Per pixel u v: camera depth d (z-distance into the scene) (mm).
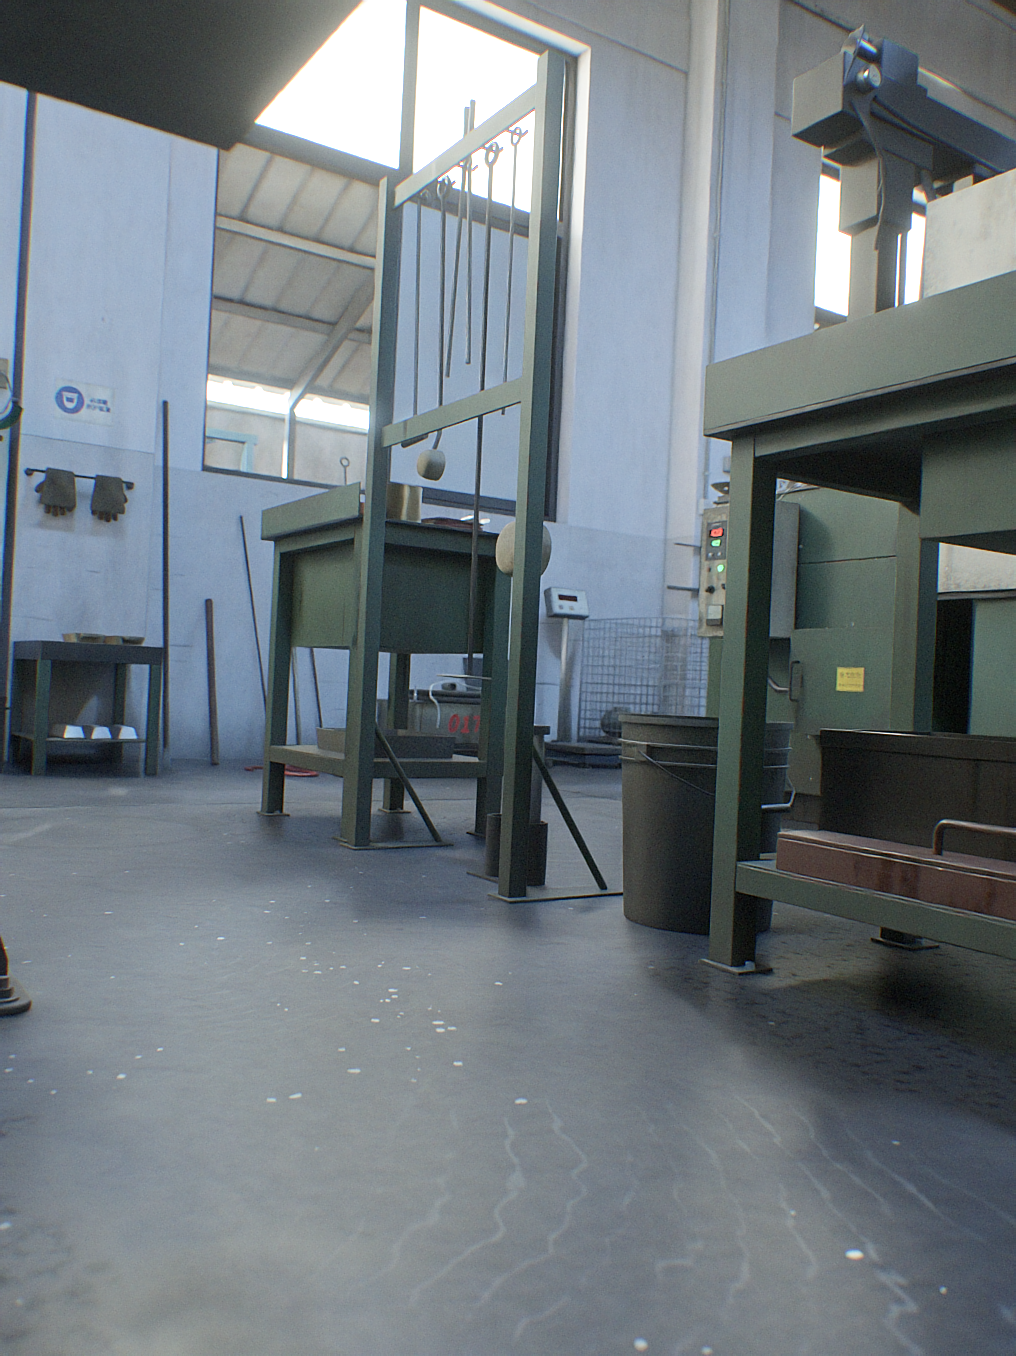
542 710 6302
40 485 4557
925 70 7991
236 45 718
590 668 6481
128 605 4809
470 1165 940
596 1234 831
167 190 4871
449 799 3911
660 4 6687
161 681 4308
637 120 6605
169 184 5122
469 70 6161
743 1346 696
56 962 1521
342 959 1610
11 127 4527
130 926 1754
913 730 1865
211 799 3566
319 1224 826
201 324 5213
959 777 1469
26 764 4503
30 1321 687
